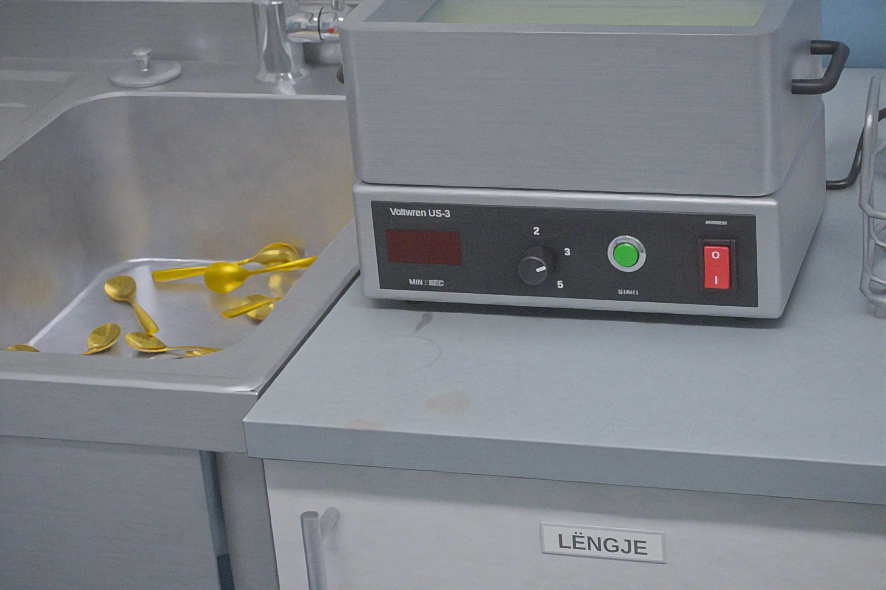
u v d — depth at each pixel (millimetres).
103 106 2039
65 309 2000
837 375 1398
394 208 1500
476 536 1419
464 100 1453
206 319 1958
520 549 1413
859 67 1928
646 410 1376
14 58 2157
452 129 1464
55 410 1502
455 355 1471
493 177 1470
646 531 1379
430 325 1517
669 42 1395
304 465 1436
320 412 1411
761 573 1368
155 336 1934
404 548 1440
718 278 1442
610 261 1466
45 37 2138
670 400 1386
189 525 1517
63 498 1540
